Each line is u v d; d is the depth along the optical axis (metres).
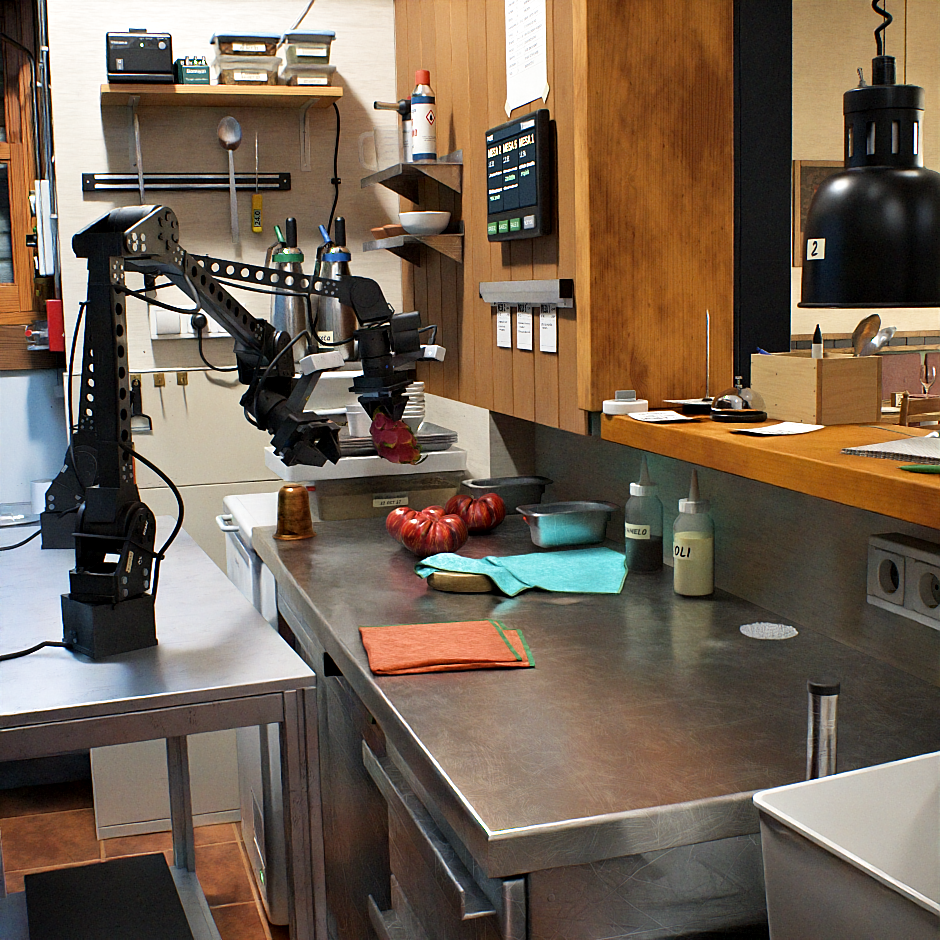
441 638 1.603
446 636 1.612
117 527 1.584
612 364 2.024
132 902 2.273
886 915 0.824
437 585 1.895
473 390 2.676
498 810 1.088
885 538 1.415
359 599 1.854
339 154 3.120
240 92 2.837
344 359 3.056
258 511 2.739
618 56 1.961
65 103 2.914
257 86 2.847
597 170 1.975
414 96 2.638
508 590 1.857
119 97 2.825
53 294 3.321
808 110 6.508
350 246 3.158
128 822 3.134
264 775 2.573
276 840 2.587
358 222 3.156
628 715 1.324
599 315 2.007
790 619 1.692
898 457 1.407
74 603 1.580
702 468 1.911
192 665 1.516
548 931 1.075
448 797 1.150
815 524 1.619
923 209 1.432
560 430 2.476
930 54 6.686
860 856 1.000
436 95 2.808
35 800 3.374
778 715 1.312
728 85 2.023
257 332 1.947
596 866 1.081
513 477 2.538
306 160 3.094
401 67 3.083
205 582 1.957
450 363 2.831
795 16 6.419
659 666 1.492
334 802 1.998
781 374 1.840
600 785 1.138
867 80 6.591
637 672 1.471
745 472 1.587
